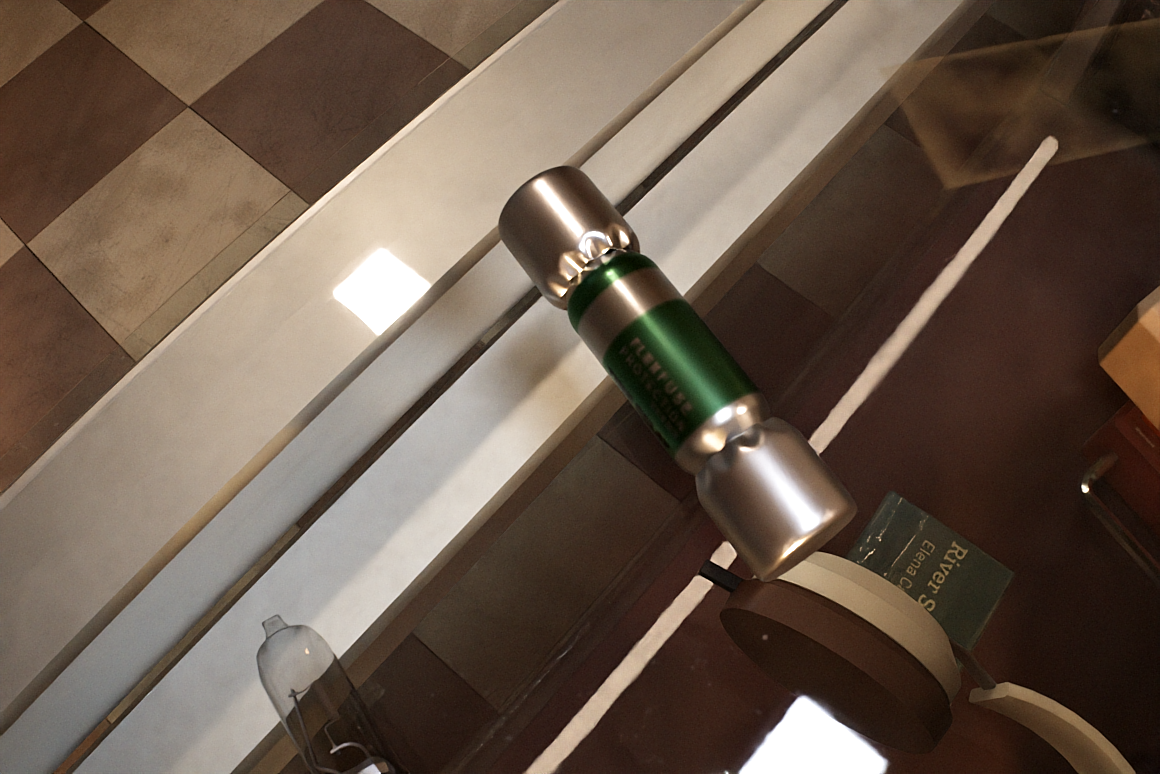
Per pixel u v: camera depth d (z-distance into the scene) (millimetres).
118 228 1274
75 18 1451
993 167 730
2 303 1228
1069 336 664
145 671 132
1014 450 629
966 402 644
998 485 619
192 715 132
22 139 1346
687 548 604
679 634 582
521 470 148
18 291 1235
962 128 1333
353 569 142
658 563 605
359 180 149
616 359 111
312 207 142
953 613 470
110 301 1226
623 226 116
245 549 135
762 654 321
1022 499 615
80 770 129
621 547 1088
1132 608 583
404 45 1401
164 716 132
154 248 1259
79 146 1337
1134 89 731
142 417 141
